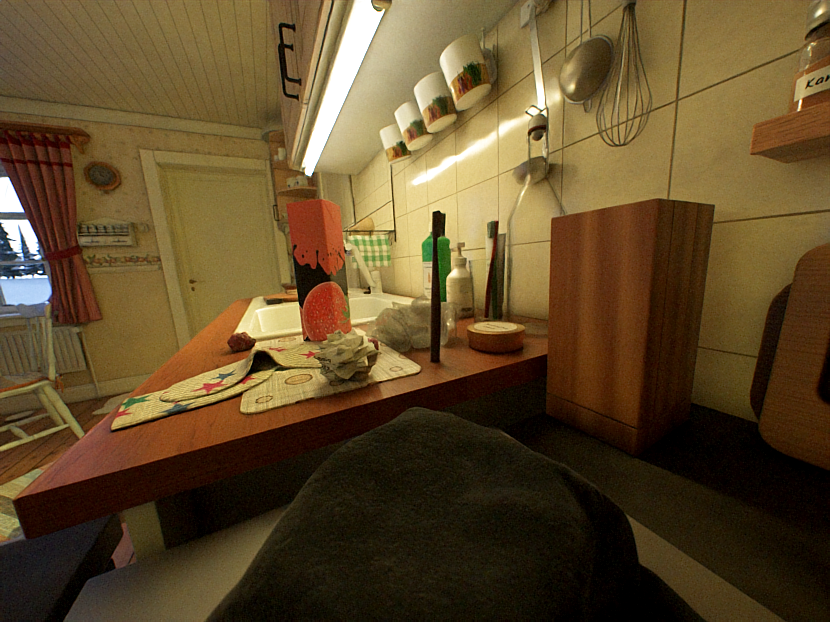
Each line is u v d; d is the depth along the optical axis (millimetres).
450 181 770
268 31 1666
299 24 714
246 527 204
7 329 2264
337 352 284
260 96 2281
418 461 147
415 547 103
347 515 114
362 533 107
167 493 204
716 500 225
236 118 2581
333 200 2027
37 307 1882
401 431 169
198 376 339
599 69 392
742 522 205
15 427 1806
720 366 342
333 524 110
